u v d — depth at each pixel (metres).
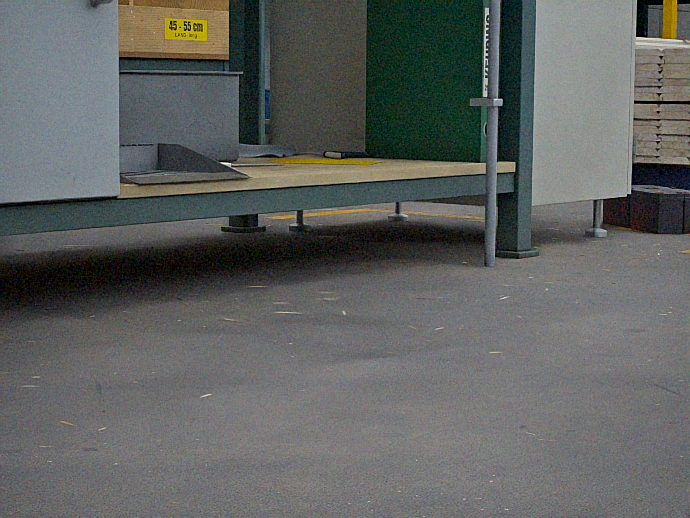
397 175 2.736
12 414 1.572
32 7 2.070
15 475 1.328
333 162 2.905
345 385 1.739
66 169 2.137
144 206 2.277
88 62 2.153
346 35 3.387
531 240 3.400
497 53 2.848
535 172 3.206
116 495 1.266
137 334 2.079
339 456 1.406
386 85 3.102
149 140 2.764
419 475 1.340
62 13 2.110
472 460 1.395
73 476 1.326
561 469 1.365
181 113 2.820
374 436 1.487
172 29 5.209
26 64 2.069
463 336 2.087
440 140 3.028
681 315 2.297
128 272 2.760
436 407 1.624
